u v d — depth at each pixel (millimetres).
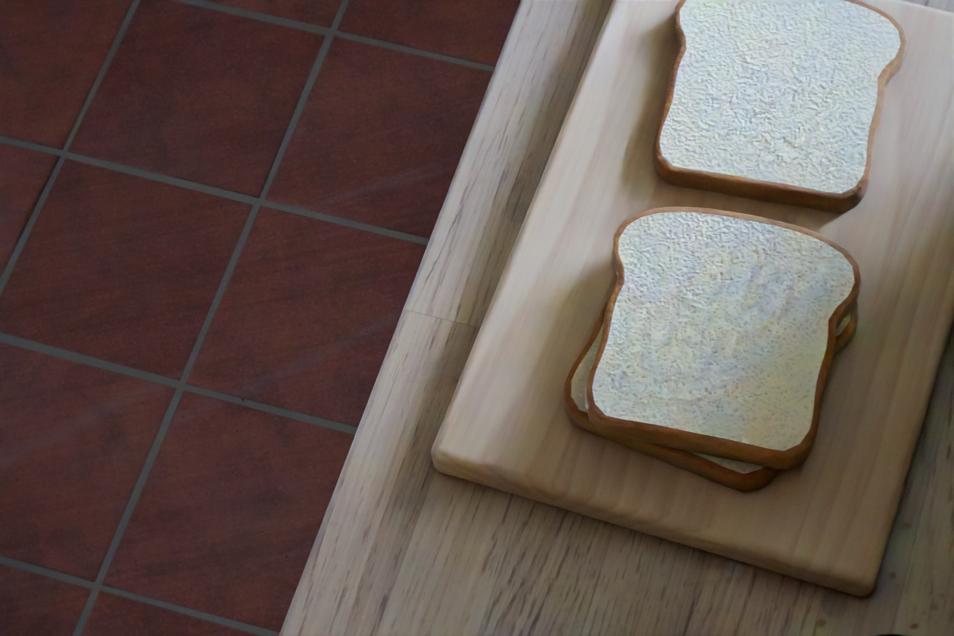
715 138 1044
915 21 1084
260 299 2110
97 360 2091
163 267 2135
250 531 1997
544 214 1045
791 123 1045
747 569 976
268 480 2020
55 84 2244
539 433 991
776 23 1073
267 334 2092
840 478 972
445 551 989
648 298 991
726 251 1000
